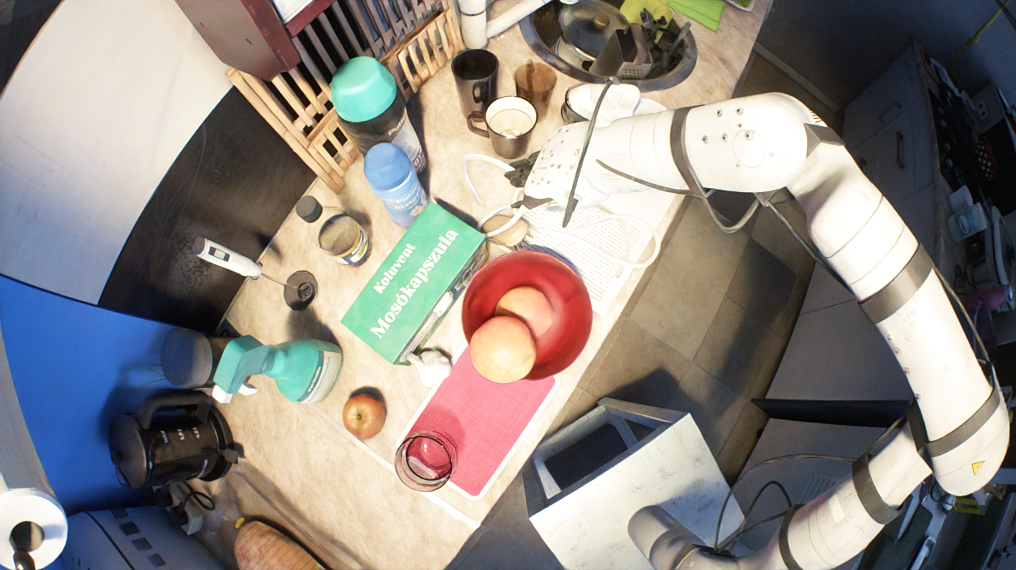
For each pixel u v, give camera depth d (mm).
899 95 1103
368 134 506
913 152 948
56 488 272
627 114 366
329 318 641
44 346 249
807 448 1065
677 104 733
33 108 131
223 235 543
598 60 804
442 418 607
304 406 610
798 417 1262
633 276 657
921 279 164
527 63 749
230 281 614
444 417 607
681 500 708
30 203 178
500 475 592
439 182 691
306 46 469
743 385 1511
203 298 564
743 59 773
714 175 268
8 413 92
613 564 681
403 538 567
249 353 379
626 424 1354
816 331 1277
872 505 225
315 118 591
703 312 1575
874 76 1377
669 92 739
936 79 847
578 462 1222
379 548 562
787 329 1559
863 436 828
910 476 209
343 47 537
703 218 1661
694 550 454
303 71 499
